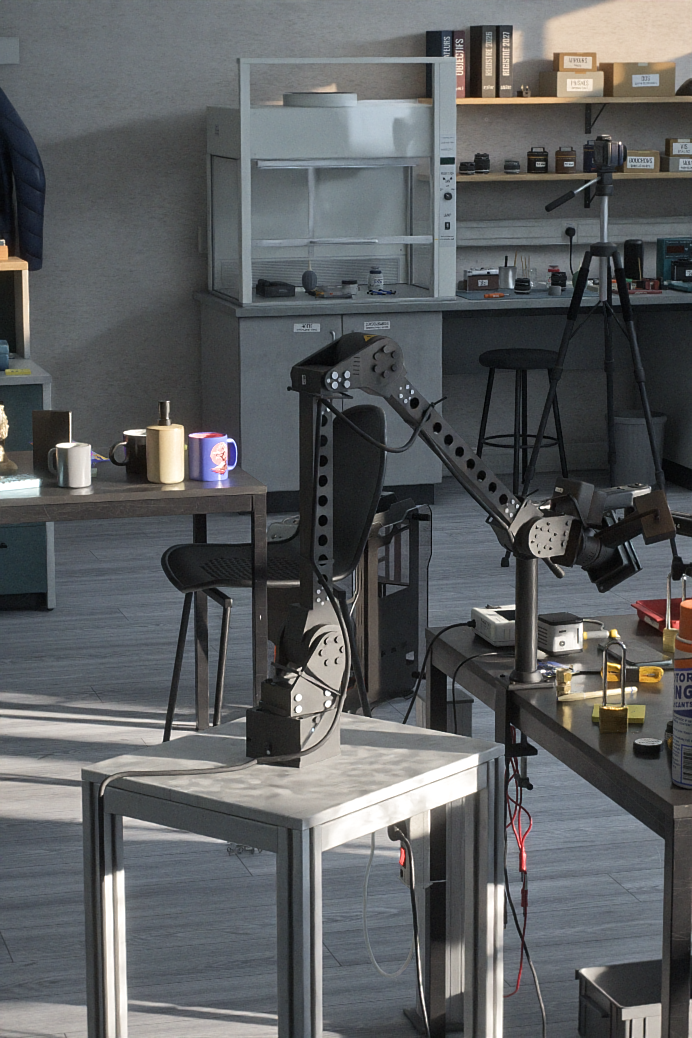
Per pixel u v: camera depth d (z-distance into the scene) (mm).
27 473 6031
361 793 3336
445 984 4515
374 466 6146
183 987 4794
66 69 9825
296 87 10076
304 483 3461
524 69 10311
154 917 5181
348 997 4741
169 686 7054
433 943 4494
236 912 5210
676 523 4037
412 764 3470
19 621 7858
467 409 10495
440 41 9982
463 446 3584
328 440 3449
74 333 10009
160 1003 4714
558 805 5937
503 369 10428
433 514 9630
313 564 3451
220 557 6355
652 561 8740
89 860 3472
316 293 9679
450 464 3558
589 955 4956
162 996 4749
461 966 4575
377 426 6203
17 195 9674
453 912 4552
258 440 9534
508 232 10359
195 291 10070
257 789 3356
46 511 5730
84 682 7101
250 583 5951
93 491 5784
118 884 3484
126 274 10024
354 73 10128
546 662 4151
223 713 6767
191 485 5858
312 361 3476
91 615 7938
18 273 8271
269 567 6308
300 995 3270
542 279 10485
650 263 10599
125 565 8702
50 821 5826
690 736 3437
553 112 10375
